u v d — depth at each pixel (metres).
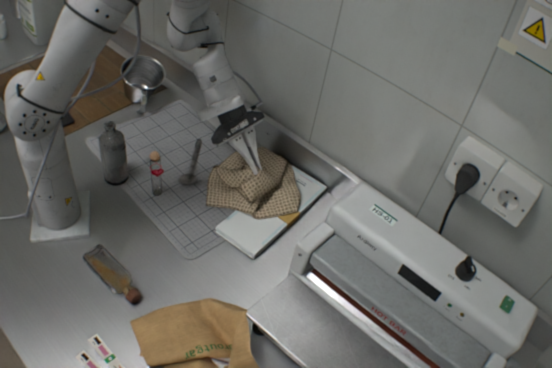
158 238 0.929
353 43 0.861
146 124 1.165
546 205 0.728
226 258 0.917
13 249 0.855
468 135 0.783
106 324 0.781
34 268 0.834
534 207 0.748
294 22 0.935
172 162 1.081
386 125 0.904
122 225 0.939
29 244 0.870
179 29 0.823
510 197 0.752
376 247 0.757
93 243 0.897
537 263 0.791
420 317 0.702
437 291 0.702
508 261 0.839
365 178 1.013
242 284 0.880
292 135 1.081
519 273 0.832
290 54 0.988
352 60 0.883
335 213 0.790
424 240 0.760
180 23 0.811
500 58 0.671
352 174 1.014
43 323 0.759
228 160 1.085
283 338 0.736
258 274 0.901
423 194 0.920
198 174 1.065
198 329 0.773
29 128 0.683
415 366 0.718
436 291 0.703
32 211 0.928
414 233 0.768
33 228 0.884
